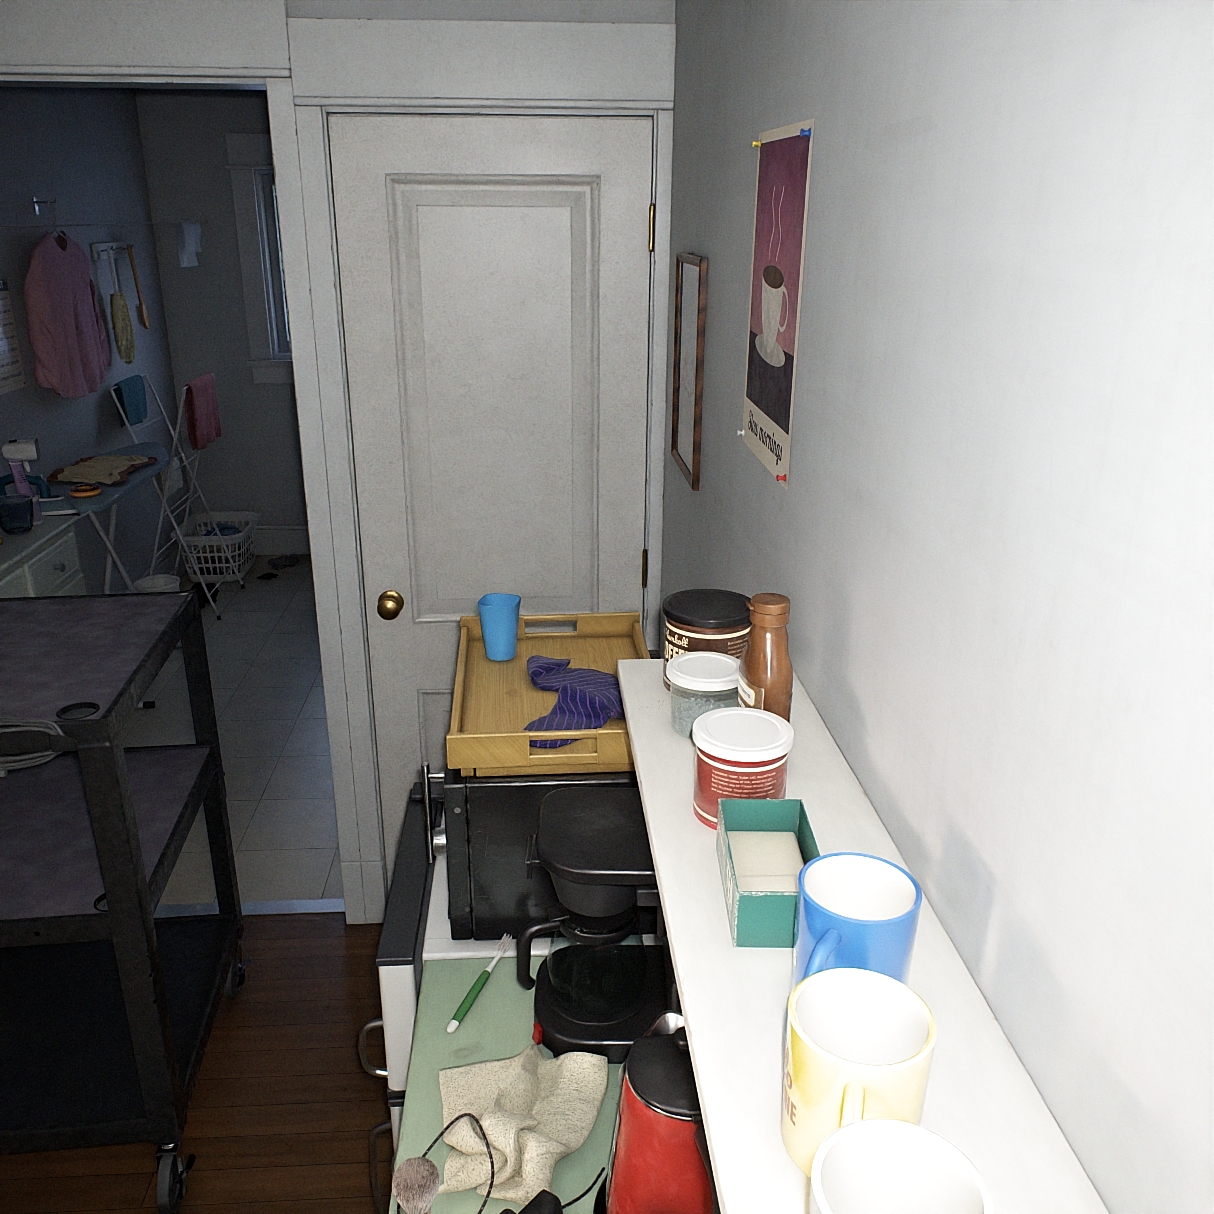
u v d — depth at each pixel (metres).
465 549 2.610
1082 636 0.612
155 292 5.491
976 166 0.745
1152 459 0.540
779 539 1.363
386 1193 2.136
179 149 5.353
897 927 0.682
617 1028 1.289
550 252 2.377
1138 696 0.556
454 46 2.195
